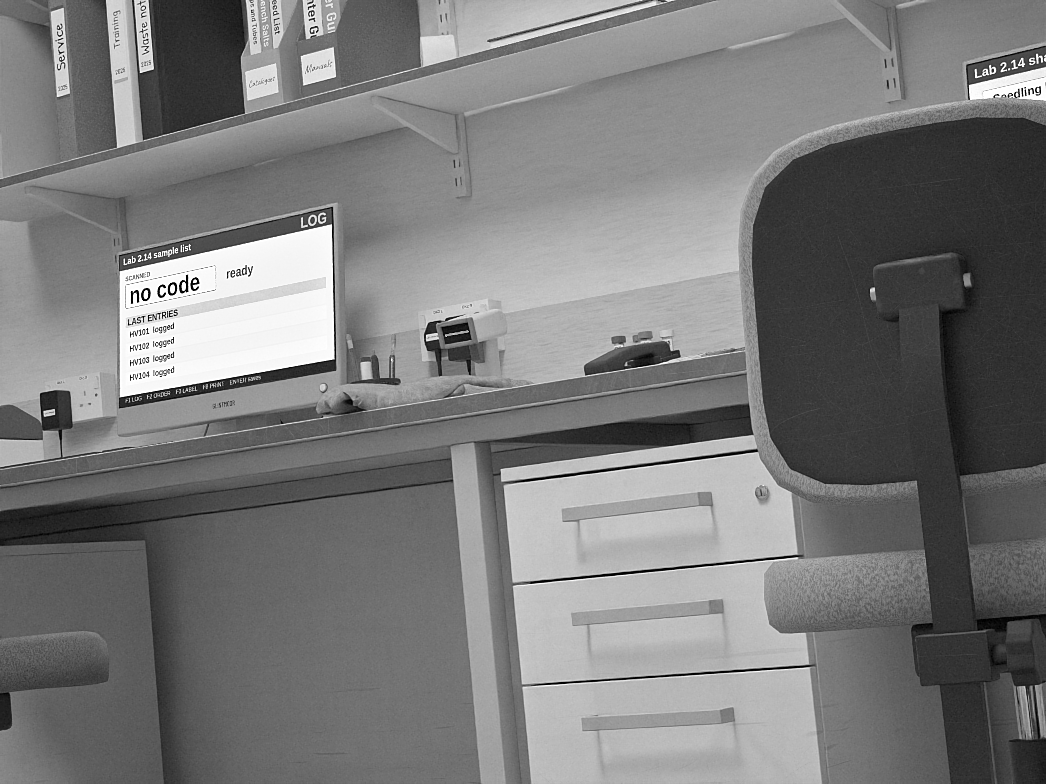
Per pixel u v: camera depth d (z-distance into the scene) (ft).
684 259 11.197
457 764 11.811
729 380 8.589
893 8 10.561
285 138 12.156
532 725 9.101
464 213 11.981
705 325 11.109
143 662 12.674
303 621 12.441
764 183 6.525
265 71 11.724
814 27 10.825
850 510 8.902
